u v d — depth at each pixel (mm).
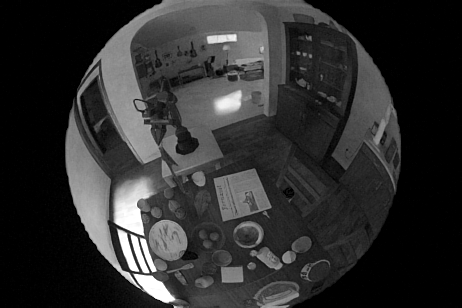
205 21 2130
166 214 680
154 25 1157
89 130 1763
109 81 938
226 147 2154
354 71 713
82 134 971
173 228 609
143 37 1596
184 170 929
